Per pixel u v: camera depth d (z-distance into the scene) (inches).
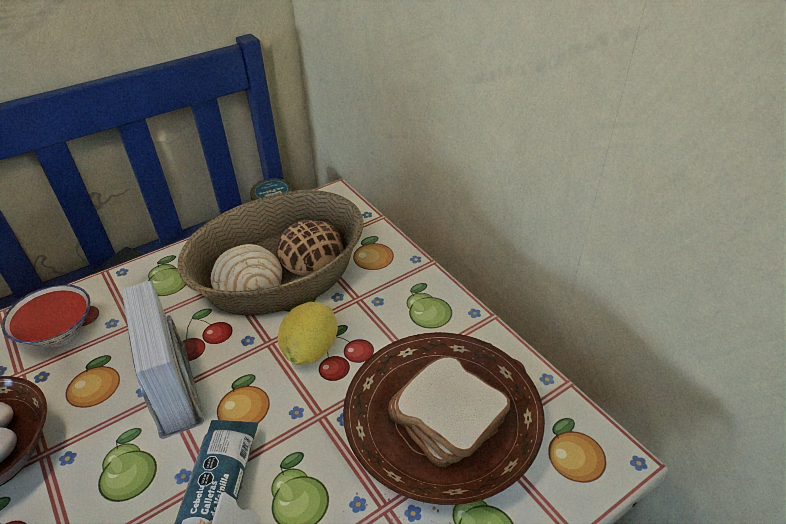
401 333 34.24
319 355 31.62
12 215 51.64
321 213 40.10
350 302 36.12
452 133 42.68
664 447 37.42
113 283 37.67
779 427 29.86
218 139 56.63
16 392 29.47
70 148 51.31
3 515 26.85
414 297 36.35
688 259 30.26
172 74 50.65
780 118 23.99
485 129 39.43
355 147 56.58
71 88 47.12
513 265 42.92
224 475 25.82
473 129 40.49
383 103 49.02
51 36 46.09
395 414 28.64
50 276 56.61
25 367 32.90
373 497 27.09
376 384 30.91
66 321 33.34
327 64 54.55
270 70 57.91
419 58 42.40
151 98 50.75
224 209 61.33
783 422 29.55
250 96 56.30
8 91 46.47
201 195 61.08
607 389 39.76
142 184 54.75
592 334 38.76
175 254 39.62
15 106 45.38
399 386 31.04
